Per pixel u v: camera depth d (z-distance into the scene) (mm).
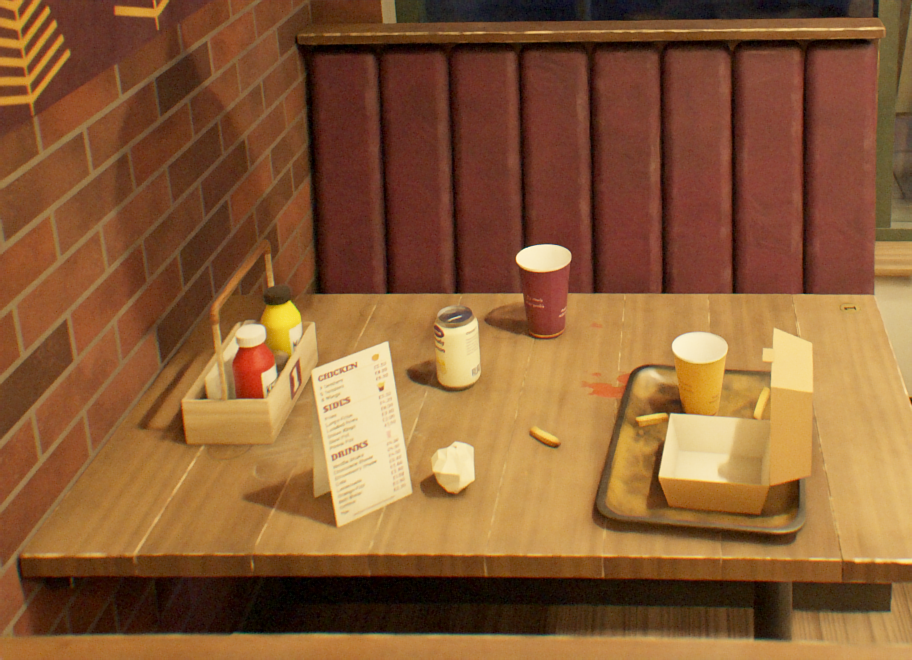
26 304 1524
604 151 2587
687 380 1698
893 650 884
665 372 1825
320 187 2634
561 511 1545
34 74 1542
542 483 1600
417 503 1568
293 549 1493
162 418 1773
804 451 1489
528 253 1973
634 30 2517
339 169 2623
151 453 1692
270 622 2365
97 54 1704
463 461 1578
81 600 1665
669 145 2581
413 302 2085
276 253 2438
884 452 1648
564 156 2593
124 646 910
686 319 2004
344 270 2653
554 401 1783
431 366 1885
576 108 2577
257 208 2331
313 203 2681
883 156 2839
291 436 1719
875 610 2391
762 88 2550
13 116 1494
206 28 2091
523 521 1528
